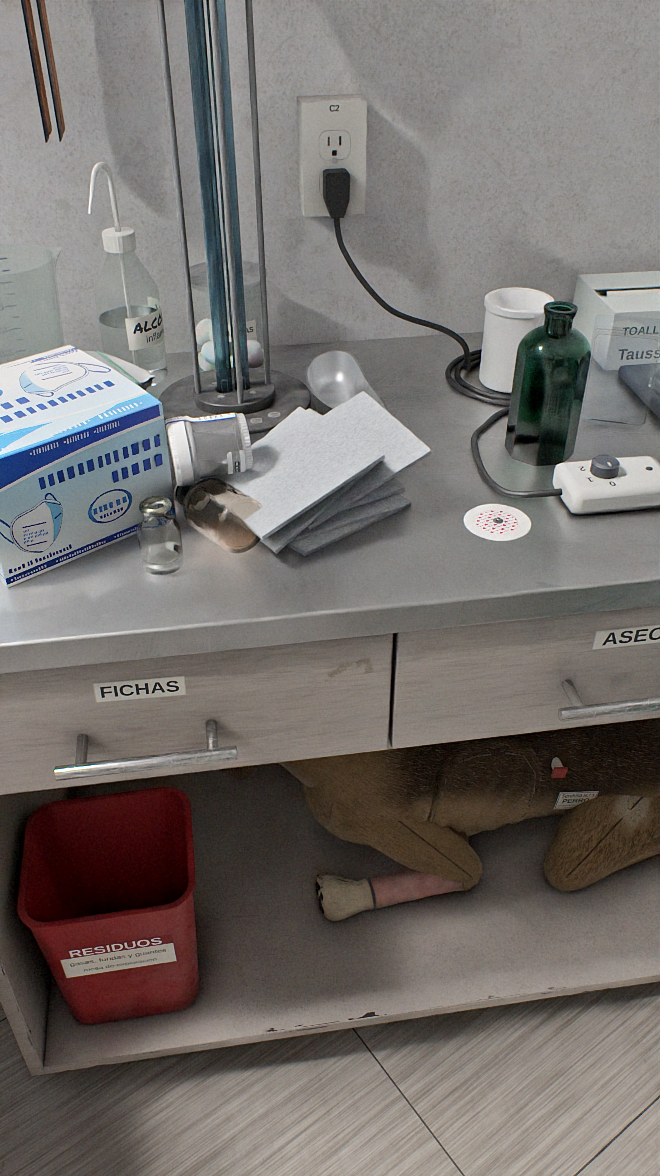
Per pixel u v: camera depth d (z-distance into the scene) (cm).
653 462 86.9
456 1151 116.0
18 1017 107.6
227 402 93.5
